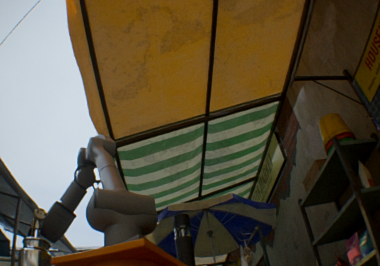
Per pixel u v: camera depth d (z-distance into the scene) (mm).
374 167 1877
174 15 2197
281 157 3585
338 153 1776
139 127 2988
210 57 2654
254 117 3562
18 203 3369
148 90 2631
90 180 1033
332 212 2525
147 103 2753
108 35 2111
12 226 5026
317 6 2412
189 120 3207
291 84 2051
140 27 2157
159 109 2875
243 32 2553
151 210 556
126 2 1981
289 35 2780
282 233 3779
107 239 503
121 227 509
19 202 3382
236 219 4021
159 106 2841
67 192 1008
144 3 2034
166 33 2281
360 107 2028
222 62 2730
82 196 1028
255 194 4750
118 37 2151
